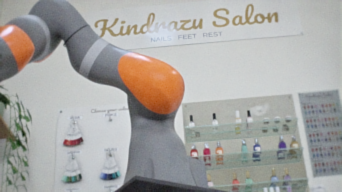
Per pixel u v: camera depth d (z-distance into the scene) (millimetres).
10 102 2854
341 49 3117
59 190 2821
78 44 1776
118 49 1790
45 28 1655
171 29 3275
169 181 1473
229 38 3209
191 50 3199
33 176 2893
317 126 2890
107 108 3036
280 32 3200
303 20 3238
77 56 1779
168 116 1770
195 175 1670
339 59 3085
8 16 3447
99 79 1779
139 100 1723
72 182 2837
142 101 1719
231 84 3065
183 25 3282
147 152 1615
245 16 3277
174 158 1610
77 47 1776
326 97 2970
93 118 3012
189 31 3257
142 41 3250
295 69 3078
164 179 1543
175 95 1707
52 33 1802
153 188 1479
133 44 3245
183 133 2943
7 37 1414
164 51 3212
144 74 1698
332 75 3038
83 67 1782
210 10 3321
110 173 2820
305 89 3010
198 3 3355
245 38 3199
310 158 2806
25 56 1464
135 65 1720
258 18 3262
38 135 3011
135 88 1711
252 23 3248
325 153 2812
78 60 1780
